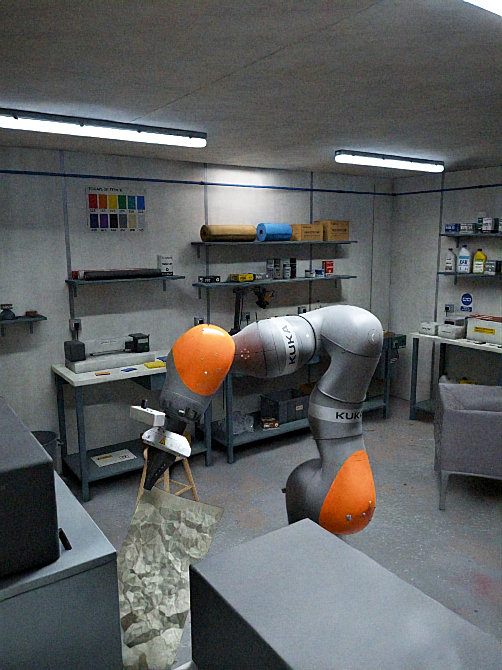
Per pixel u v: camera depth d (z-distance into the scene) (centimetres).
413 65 204.4
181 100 253.2
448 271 532.3
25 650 59.8
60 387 407.8
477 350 532.2
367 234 583.1
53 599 60.9
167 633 113.2
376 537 331.3
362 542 326.0
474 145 383.6
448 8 153.8
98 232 413.9
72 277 404.9
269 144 373.0
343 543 66.1
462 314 541.8
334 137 349.0
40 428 410.7
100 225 414.1
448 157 440.1
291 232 496.8
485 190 507.3
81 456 373.1
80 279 396.5
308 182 526.1
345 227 533.5
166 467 107.9
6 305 371.3
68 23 162.3
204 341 109.2
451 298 550.4
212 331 110.8
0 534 58.4
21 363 396.0
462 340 492.9
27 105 260.3
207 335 109.9
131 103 258.0
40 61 196.5
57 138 345.1
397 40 178.4
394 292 611.2
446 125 314.3
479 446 347.8
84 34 171.1
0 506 58.0
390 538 330.1
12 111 267.3
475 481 406.2
